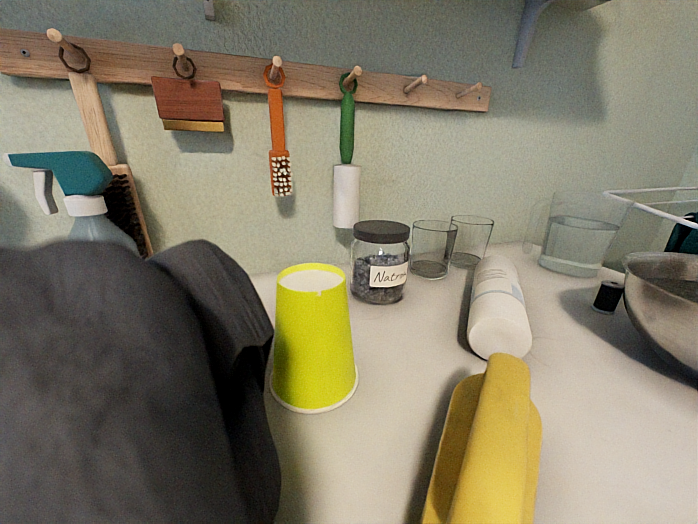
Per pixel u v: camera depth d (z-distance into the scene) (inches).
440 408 9.98
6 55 12.08
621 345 13.43
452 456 6.97
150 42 14.02
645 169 32.97
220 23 14.71
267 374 11.33
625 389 10.91
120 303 2.36
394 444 8.73
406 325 14.67
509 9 19.98
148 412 2.05
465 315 15.66
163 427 2.10
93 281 2.30
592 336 14.06
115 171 14.44
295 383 9.52
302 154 18.61
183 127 14.72
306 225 20.53
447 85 19.78
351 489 7.55
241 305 5.22
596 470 8.09
